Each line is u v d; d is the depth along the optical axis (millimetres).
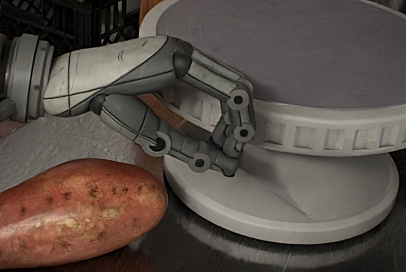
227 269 720
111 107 568
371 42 788
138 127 576
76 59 580
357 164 811
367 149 666
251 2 852
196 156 601
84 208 659
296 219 751
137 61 566
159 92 719
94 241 670
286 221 747
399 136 673
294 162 773
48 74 572
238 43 755
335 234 755
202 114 677
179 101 695
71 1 1398
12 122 1538
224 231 768
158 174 842
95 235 667
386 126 660
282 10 840
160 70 565
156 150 593
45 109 582
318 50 759
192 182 788
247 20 807
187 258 728
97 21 1420
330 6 863
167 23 781
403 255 762
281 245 757
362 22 832
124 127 574
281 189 774
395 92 696
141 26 775
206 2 839
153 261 720
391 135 672
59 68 577
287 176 772
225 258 733
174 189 802
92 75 567
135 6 1604
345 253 756
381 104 674
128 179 688
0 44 568
